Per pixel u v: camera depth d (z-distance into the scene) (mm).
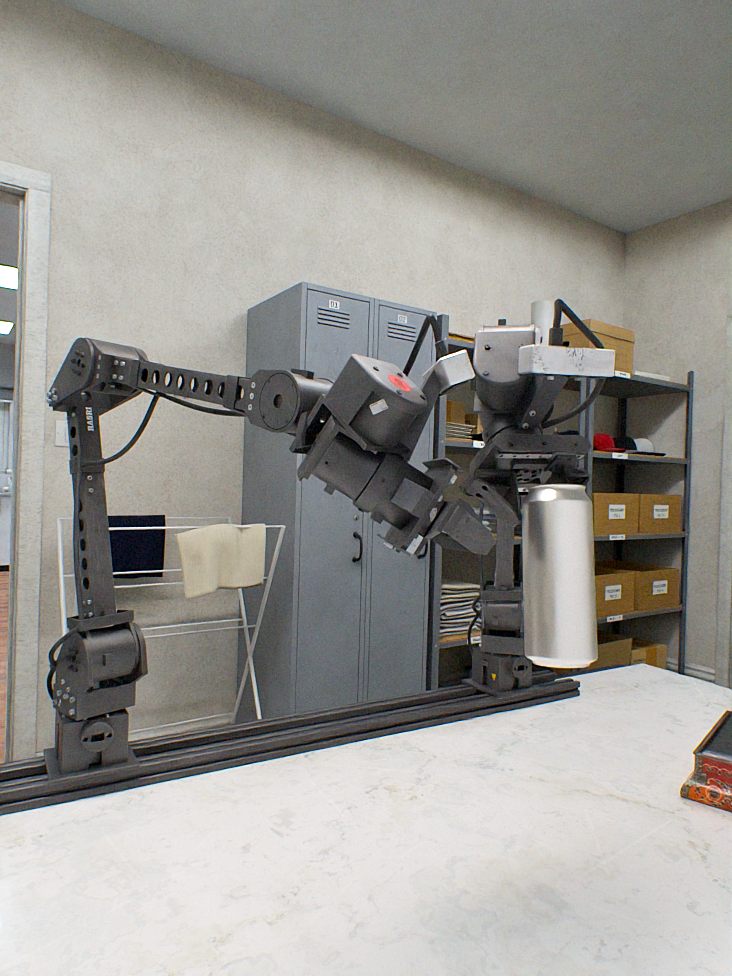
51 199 2127
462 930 621
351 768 966
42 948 581
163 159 2330
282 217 2603
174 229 2358
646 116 2672
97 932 603
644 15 2106
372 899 663
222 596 2493
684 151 2937
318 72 2448
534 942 607
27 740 2107
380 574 2339
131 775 887
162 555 2224
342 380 555
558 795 900
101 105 2208
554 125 2758
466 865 727
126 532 2146
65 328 2159
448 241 3103
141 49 2279
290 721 1071
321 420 593
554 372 586
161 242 2333
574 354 590
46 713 2152
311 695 2187
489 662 1255
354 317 2252
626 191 3345
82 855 724
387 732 1094
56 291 2142
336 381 559
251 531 1956
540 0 2054
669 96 2532
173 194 2353
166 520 2365
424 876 704
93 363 833
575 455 649
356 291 2811
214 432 2461
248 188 2518
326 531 2206
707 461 3456
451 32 2211
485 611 1232
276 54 2352
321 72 2448
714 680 3385
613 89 2499
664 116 2668
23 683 2097
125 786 878
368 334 2289
